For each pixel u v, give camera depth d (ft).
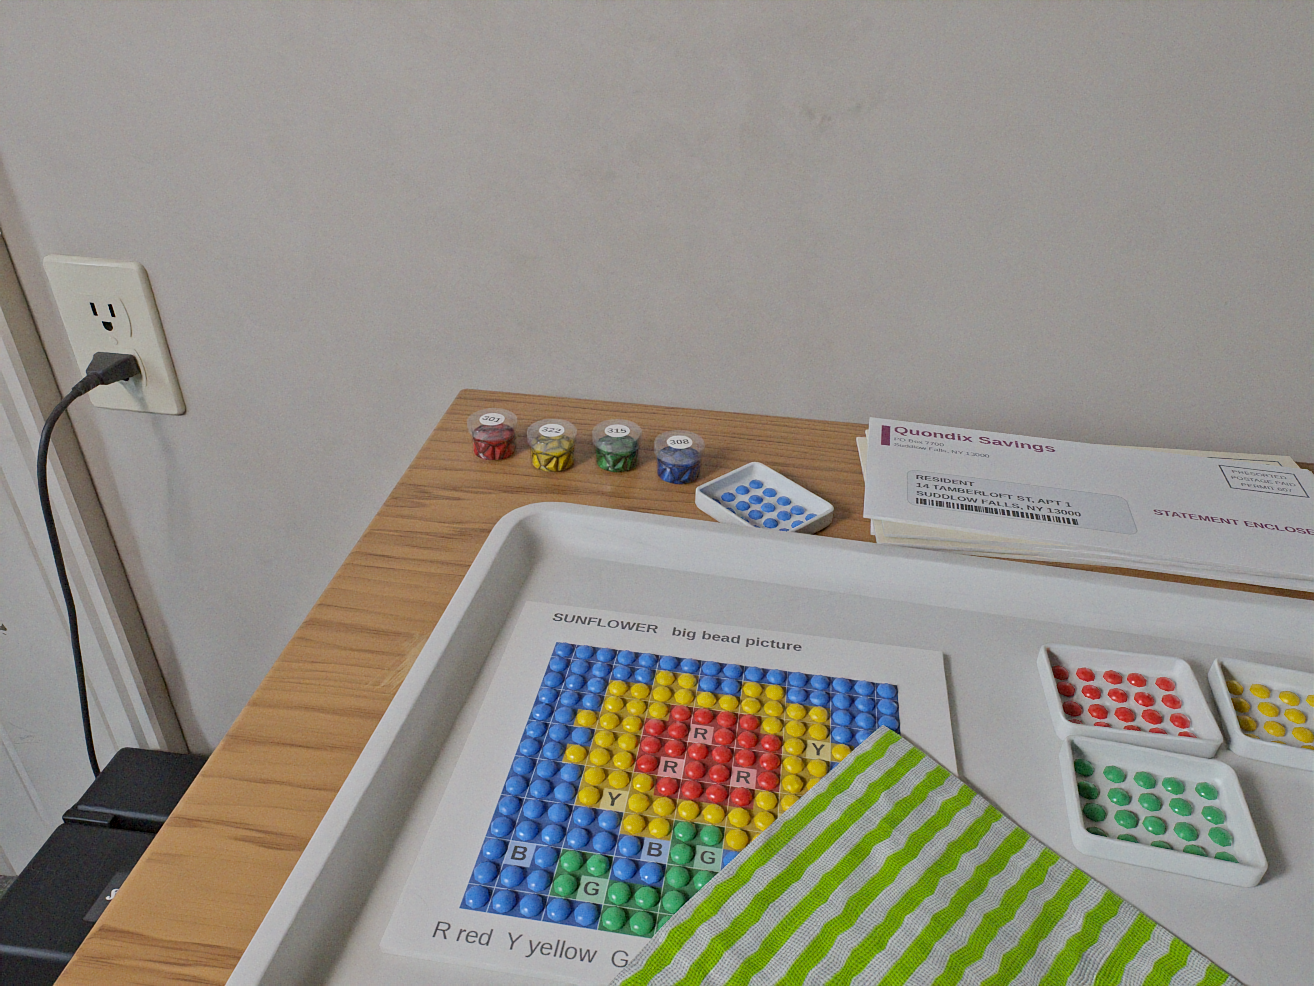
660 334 2.009
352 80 1.811
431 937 0.984
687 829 1.090
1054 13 1.600
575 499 1.700
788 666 1.325
